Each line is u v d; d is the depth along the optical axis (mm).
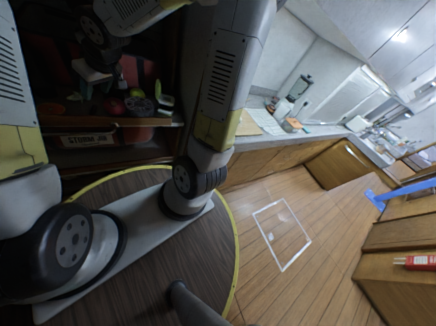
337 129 1864
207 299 380
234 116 253
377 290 1437
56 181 206
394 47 626
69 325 278
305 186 2331
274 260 1394
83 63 355
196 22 536
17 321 260
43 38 473
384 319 1467
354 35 464
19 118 168
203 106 252
